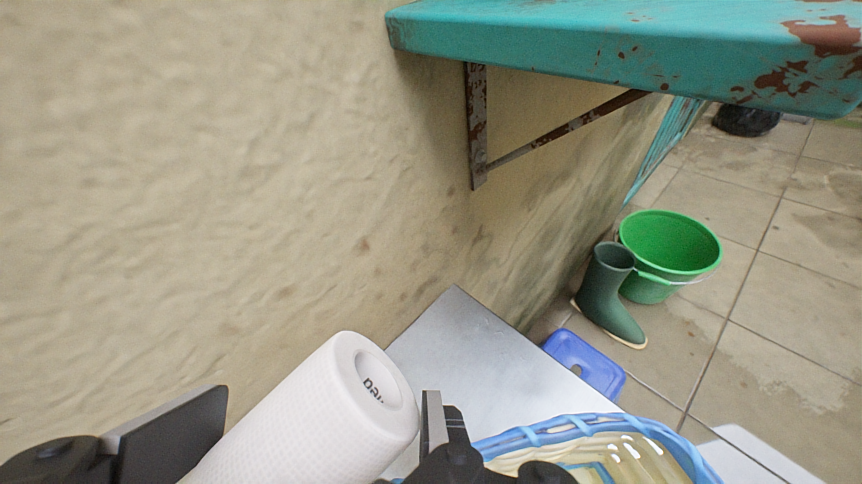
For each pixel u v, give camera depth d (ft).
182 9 0.382
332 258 0.771
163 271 0.510
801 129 5.199
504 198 1.327
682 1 0.333
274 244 0.634
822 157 4.682
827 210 4.027
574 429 0.507
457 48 0.484
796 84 0.254
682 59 0.297
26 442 0.488
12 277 0.389
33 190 0.367
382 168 0.745
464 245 1.270
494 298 1.943
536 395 0.895
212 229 0.533
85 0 0.329
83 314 0.461
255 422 0.281
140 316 0.518
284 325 0.764
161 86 0.402
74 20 0.330
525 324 3.189
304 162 0.594
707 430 2.678
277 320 0.740
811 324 3.125
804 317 3.180
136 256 0.473
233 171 0.513
